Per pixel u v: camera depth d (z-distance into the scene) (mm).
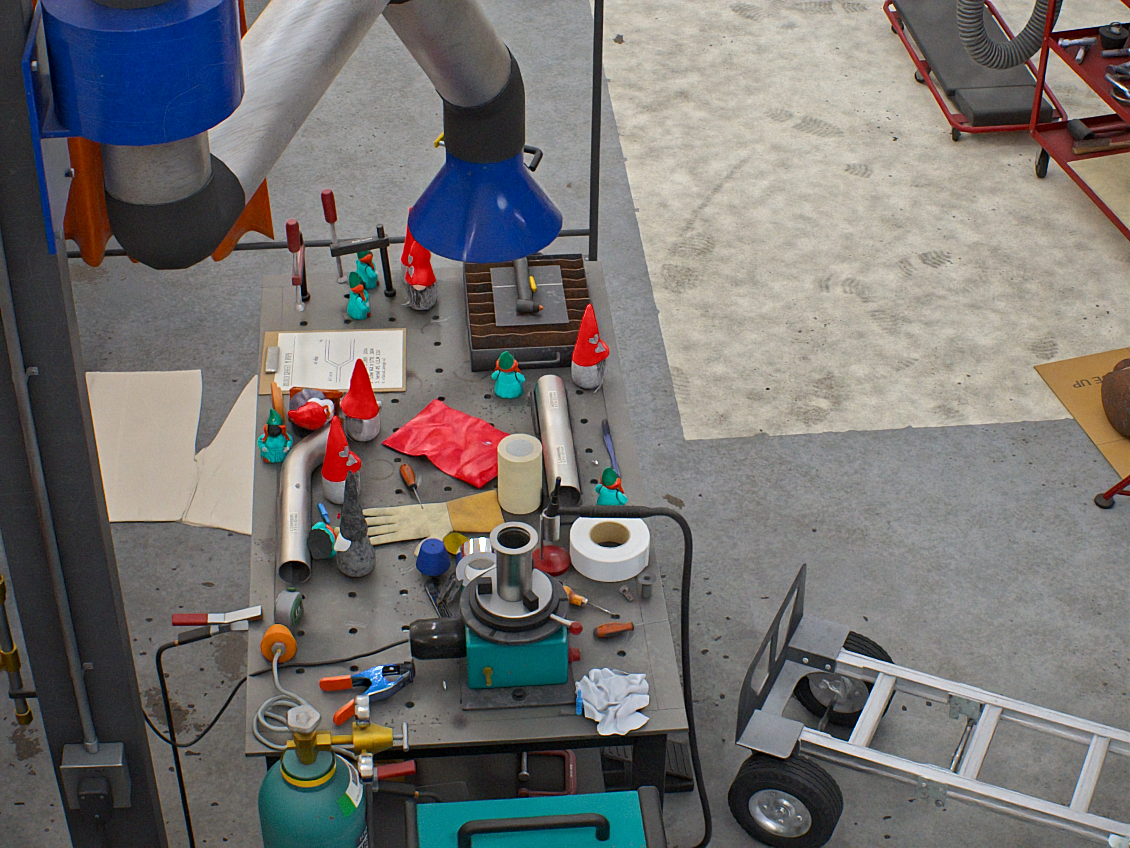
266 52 2993
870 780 4768
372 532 4087
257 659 3803
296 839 3218
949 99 7373
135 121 2611
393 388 4474
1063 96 7425
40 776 4677
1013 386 6013
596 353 4448
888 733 4891
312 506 4159
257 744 3631
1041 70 6721
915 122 7231
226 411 5806
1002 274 6481
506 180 3920
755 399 5928
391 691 3722
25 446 3007
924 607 5249
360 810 3261
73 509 3088
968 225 6704
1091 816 4328
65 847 4509
